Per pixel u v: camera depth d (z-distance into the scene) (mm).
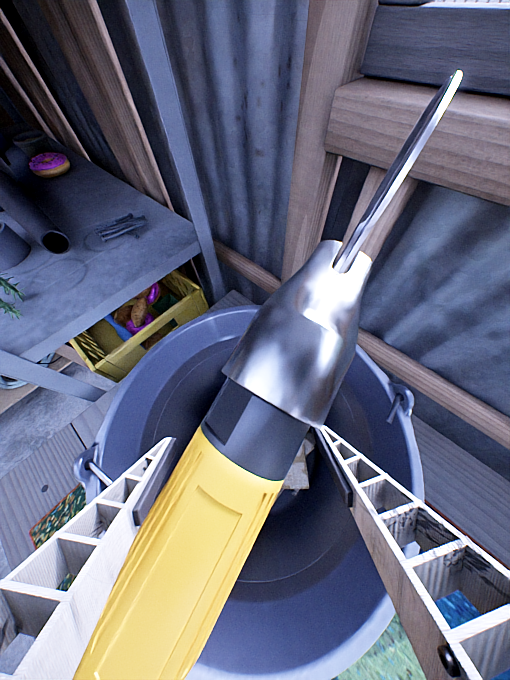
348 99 184
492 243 240
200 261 872
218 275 580
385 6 164
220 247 618
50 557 51
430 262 308
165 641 59
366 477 71
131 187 586
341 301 85
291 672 135
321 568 193
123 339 720
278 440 70
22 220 382
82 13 348
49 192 585
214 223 595
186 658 61
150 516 74
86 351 562
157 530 68
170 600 60
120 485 69
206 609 63
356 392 255
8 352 320
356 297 89
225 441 70
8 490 379
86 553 51
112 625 61
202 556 62
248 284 715
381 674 270
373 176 218
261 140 348
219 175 474
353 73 194
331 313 78
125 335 726
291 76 262
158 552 64
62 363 1196
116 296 398
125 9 356
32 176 636
